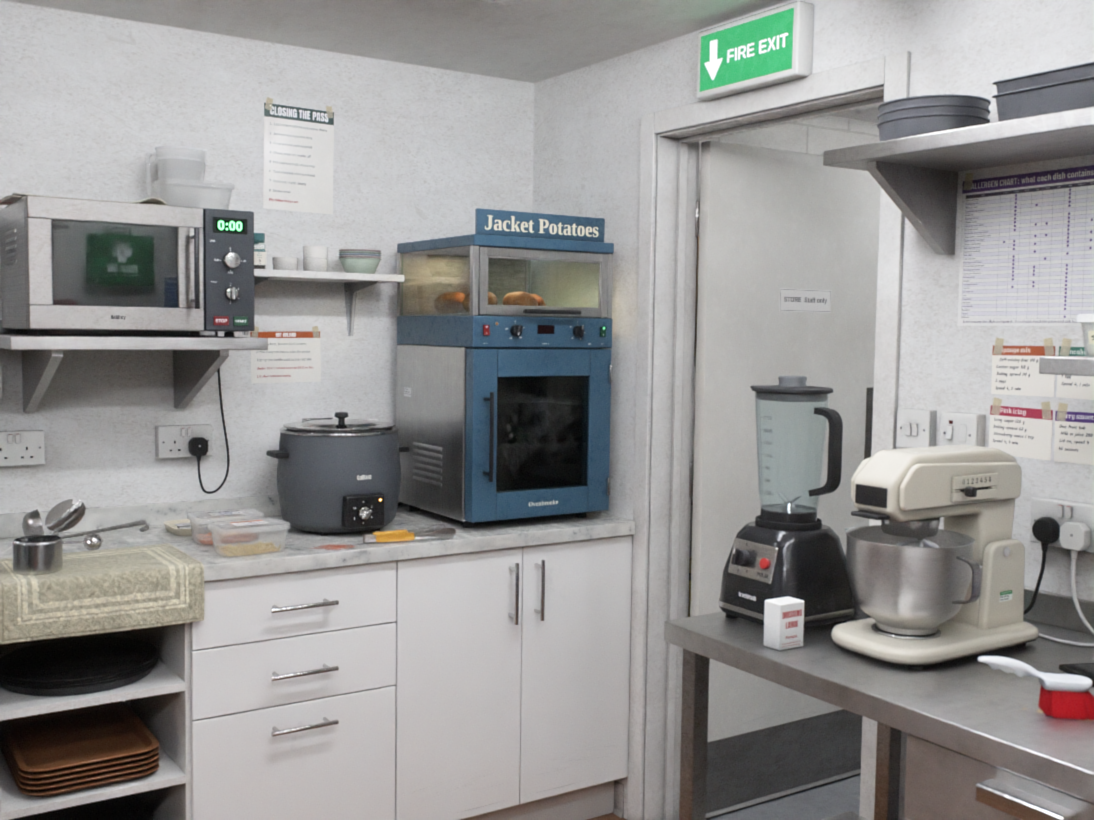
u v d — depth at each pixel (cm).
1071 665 188.2
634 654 330.6
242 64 317.8
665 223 320.6
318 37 315.7
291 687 276.5
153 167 306.5
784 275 340.6
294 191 328.3
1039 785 152.3
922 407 244.8
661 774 333.4
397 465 306.8
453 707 301.9
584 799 336.8
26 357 285.7
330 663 281.7
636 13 287.0
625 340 332.6
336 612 281.7
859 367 361.2
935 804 166.5
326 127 332.3
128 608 251.0
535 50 326.7
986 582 200.7
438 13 289.6
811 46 267.5
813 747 361.0
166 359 311.7
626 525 327.2
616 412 337.3
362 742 288.0
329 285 336.1
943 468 192.9
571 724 323.7
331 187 334.3
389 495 302.8
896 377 249.2
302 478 294.6
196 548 280.4
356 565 283.8
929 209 231.5
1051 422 219.4
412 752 296.1
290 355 330.9
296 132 327.4
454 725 302.5
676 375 324.9
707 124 300.2
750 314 334.1
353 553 281.0
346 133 335.9
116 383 305.0
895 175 225.2
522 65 345.5
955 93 235.8
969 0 232.4
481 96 359.8
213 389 319.4
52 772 251.5
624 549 329.9
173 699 273.3
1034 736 157.8
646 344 322.0
